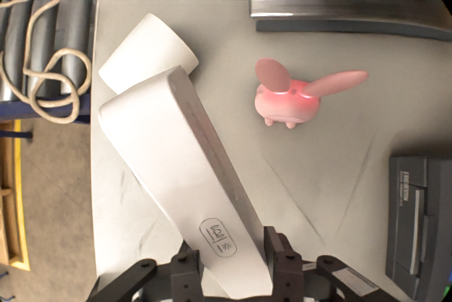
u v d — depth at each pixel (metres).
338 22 0.308
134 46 0.283
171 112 0.094
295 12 0.283
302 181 0.360
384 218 0.346
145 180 0.106
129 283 0.098
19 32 0.451
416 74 0.338
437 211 0.237
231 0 0.369
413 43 0.337
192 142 0.101
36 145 1.387
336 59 0.352
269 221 0.366
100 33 0.394
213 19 0.372
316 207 0.358
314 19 0.305
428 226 0.242
